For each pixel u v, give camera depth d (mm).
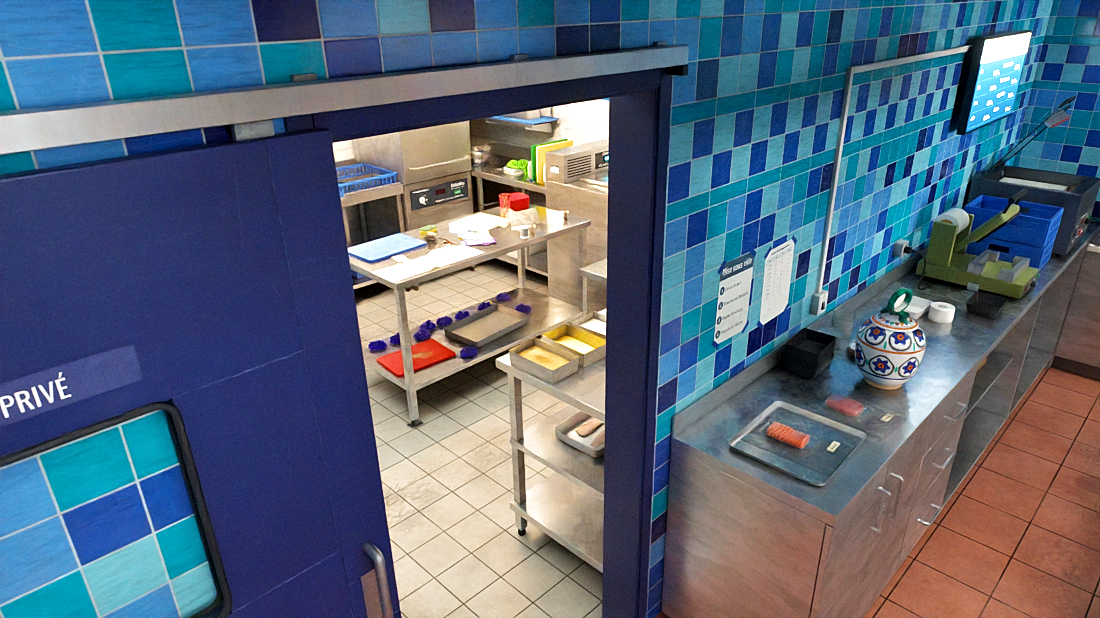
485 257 4040
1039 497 3410
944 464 2766
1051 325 4449
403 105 1281
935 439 2676
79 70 932
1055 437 3860
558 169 5066
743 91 2102
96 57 942
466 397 4323
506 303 5003
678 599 2598
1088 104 4346
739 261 2373
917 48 2974
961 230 3551
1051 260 3830
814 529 2063
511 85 1386
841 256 3010
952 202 3965
